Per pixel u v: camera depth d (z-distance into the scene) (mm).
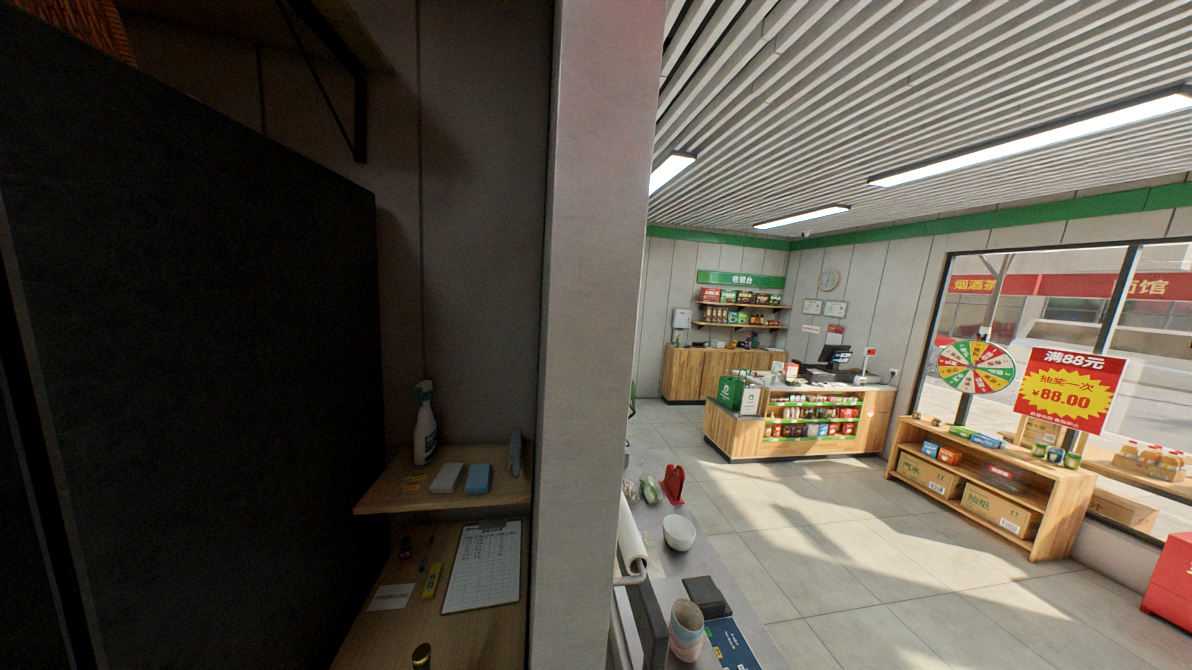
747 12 1093
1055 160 1924
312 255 626
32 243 280
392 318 980
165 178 377
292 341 584
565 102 293
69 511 310
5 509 274
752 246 4846
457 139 930
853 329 3939
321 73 843
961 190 2491
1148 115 1370
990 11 1024
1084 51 1118
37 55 279
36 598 293
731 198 3163
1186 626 1774
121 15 752
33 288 282
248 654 518
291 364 584
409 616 808
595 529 381
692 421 4212
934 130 1690
